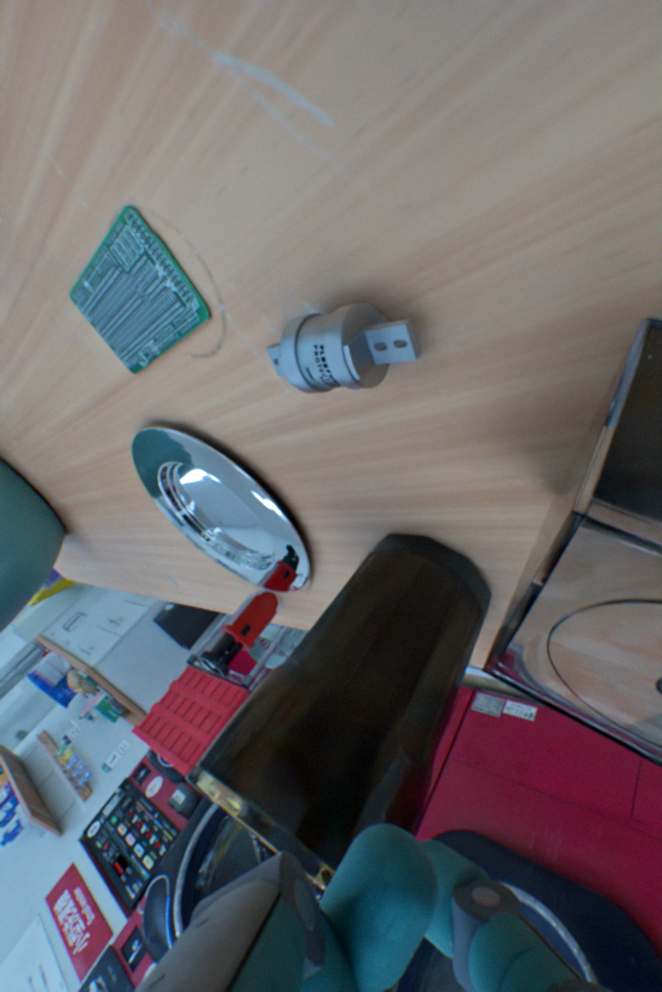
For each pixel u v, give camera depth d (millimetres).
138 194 193
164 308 230
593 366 144
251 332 212
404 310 165
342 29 120
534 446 174
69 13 156
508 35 105
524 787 1495
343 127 136
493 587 245
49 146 201
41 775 3077
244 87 143
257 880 80
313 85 133
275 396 234
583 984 90
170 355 258
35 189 225
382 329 154
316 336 161
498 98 113
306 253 170
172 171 177
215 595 523
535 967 94
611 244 121
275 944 67
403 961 92
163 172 179
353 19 118
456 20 108
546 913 1177
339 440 231
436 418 189
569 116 109
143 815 2254
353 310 156
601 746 1471
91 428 388
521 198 124
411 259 151
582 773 1441
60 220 230
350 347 153
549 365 151
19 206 240
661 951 1079
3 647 5772
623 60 99
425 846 133
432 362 173
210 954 58
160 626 2923
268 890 77
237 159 160
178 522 399
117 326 262
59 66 172
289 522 298
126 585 749
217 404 266
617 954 1061
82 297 261
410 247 149
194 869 1833
